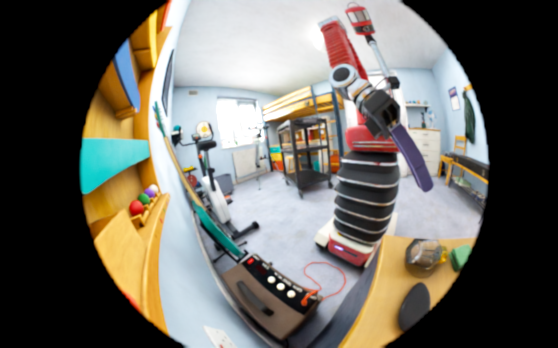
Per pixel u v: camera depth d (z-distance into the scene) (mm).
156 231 76
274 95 3269
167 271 103
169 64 410
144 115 136
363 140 444
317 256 653
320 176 1749
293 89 2978
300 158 3714
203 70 1240
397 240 147
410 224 565
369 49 930
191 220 954
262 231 1003
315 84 2631
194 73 1201
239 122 2685
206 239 868
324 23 196
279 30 801
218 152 2221
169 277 93
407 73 980
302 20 618
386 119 142
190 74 1171
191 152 1787
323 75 2166
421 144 1118
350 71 166
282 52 1314
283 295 224
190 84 1449
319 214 1144
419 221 524
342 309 155
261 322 124
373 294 71
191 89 1543
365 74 343
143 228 65
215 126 2107
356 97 178
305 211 1245
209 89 1840
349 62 170
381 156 406
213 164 2154
